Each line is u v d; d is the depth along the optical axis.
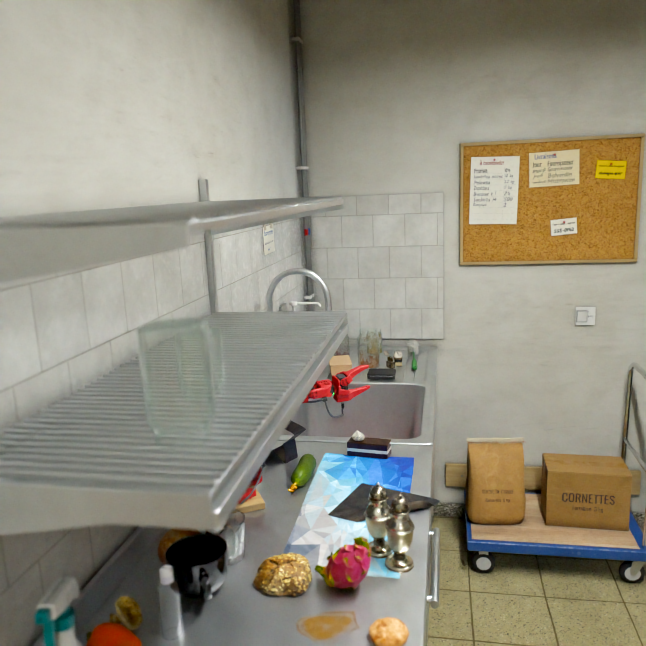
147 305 1.439
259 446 0.995
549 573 2.744
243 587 1.253
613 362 2.946
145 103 1.446
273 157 2.525
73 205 1.165
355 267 3.064
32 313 1.038
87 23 1.212
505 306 2.981
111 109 1.298
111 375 1.217
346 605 1.186
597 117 2.740
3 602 0.969
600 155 2.759
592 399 2.999
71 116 1.159
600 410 3.003
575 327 2.943
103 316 1.254
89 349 1.204
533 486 3.123
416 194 2.939
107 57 1.283
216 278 1.874
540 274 2.921
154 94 1.491
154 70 1.491
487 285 2.975
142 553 1.373
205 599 1.164
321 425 2.592
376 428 2.552
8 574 0.980
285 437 2.005
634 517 3.074
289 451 1.820
